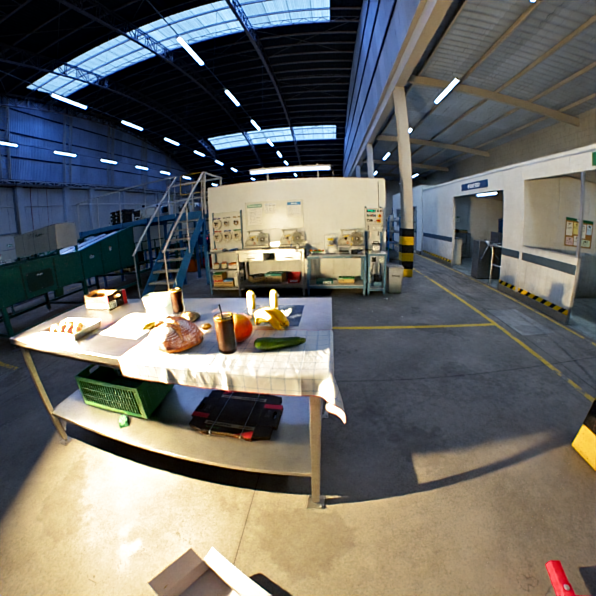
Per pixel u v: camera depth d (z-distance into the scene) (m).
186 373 0.911
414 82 5.044
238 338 1.070
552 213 3.824
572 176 3.493
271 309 1.239
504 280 4.860
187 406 1.562
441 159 13.467
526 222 3.978
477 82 4.730
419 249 10.857
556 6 1.942
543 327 2.991
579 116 4.432
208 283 6.405
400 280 4.937
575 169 2.460
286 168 4.570
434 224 9.016
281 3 7.294
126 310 1.583
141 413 1.380
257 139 26.387
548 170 3.035
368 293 4.928
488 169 10.269
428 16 2.683
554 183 3.639
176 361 0.945
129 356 0.964
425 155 13.215
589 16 1.872
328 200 5.052
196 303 1.689
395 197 14.388
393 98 5.810
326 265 5.421
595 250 3.841
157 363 0.925
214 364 0.931
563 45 2.482
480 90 4.817
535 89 4.137
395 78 5.212
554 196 3.716
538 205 3.837
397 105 5.252
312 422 0.975
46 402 1.245
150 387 1.464
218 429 1.339
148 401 1.421
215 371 0.897
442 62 4.296
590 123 4.155
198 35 8.936
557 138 5.502
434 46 3.706
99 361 0.973
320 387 0.873
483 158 10.500
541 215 3.881
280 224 5.258
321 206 5.099
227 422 1.401
